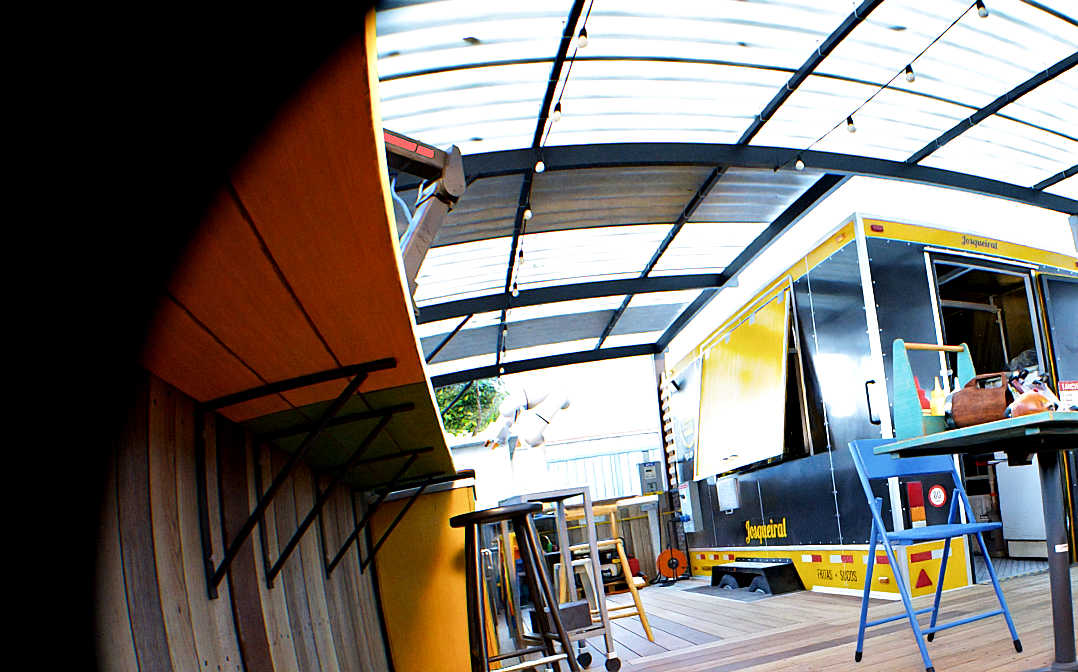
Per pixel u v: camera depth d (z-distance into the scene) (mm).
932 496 3968
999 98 3023
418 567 2162
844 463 4223
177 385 513
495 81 2009
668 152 2995
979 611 3272
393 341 721
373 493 2104
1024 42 2449
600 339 6817
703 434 5913
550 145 2749
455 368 6377
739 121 3063
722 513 6215
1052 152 3857
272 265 395
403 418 1153
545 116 2376
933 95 2989
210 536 665
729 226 4616
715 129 3057
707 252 5057
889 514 3908
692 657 3017
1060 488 1846
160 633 488
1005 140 3649
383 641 2120
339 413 958
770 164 3303
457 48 1670
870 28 2315
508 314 4353
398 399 1006
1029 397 1476
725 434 5417
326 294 506
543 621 2229
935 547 4003
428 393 1032
